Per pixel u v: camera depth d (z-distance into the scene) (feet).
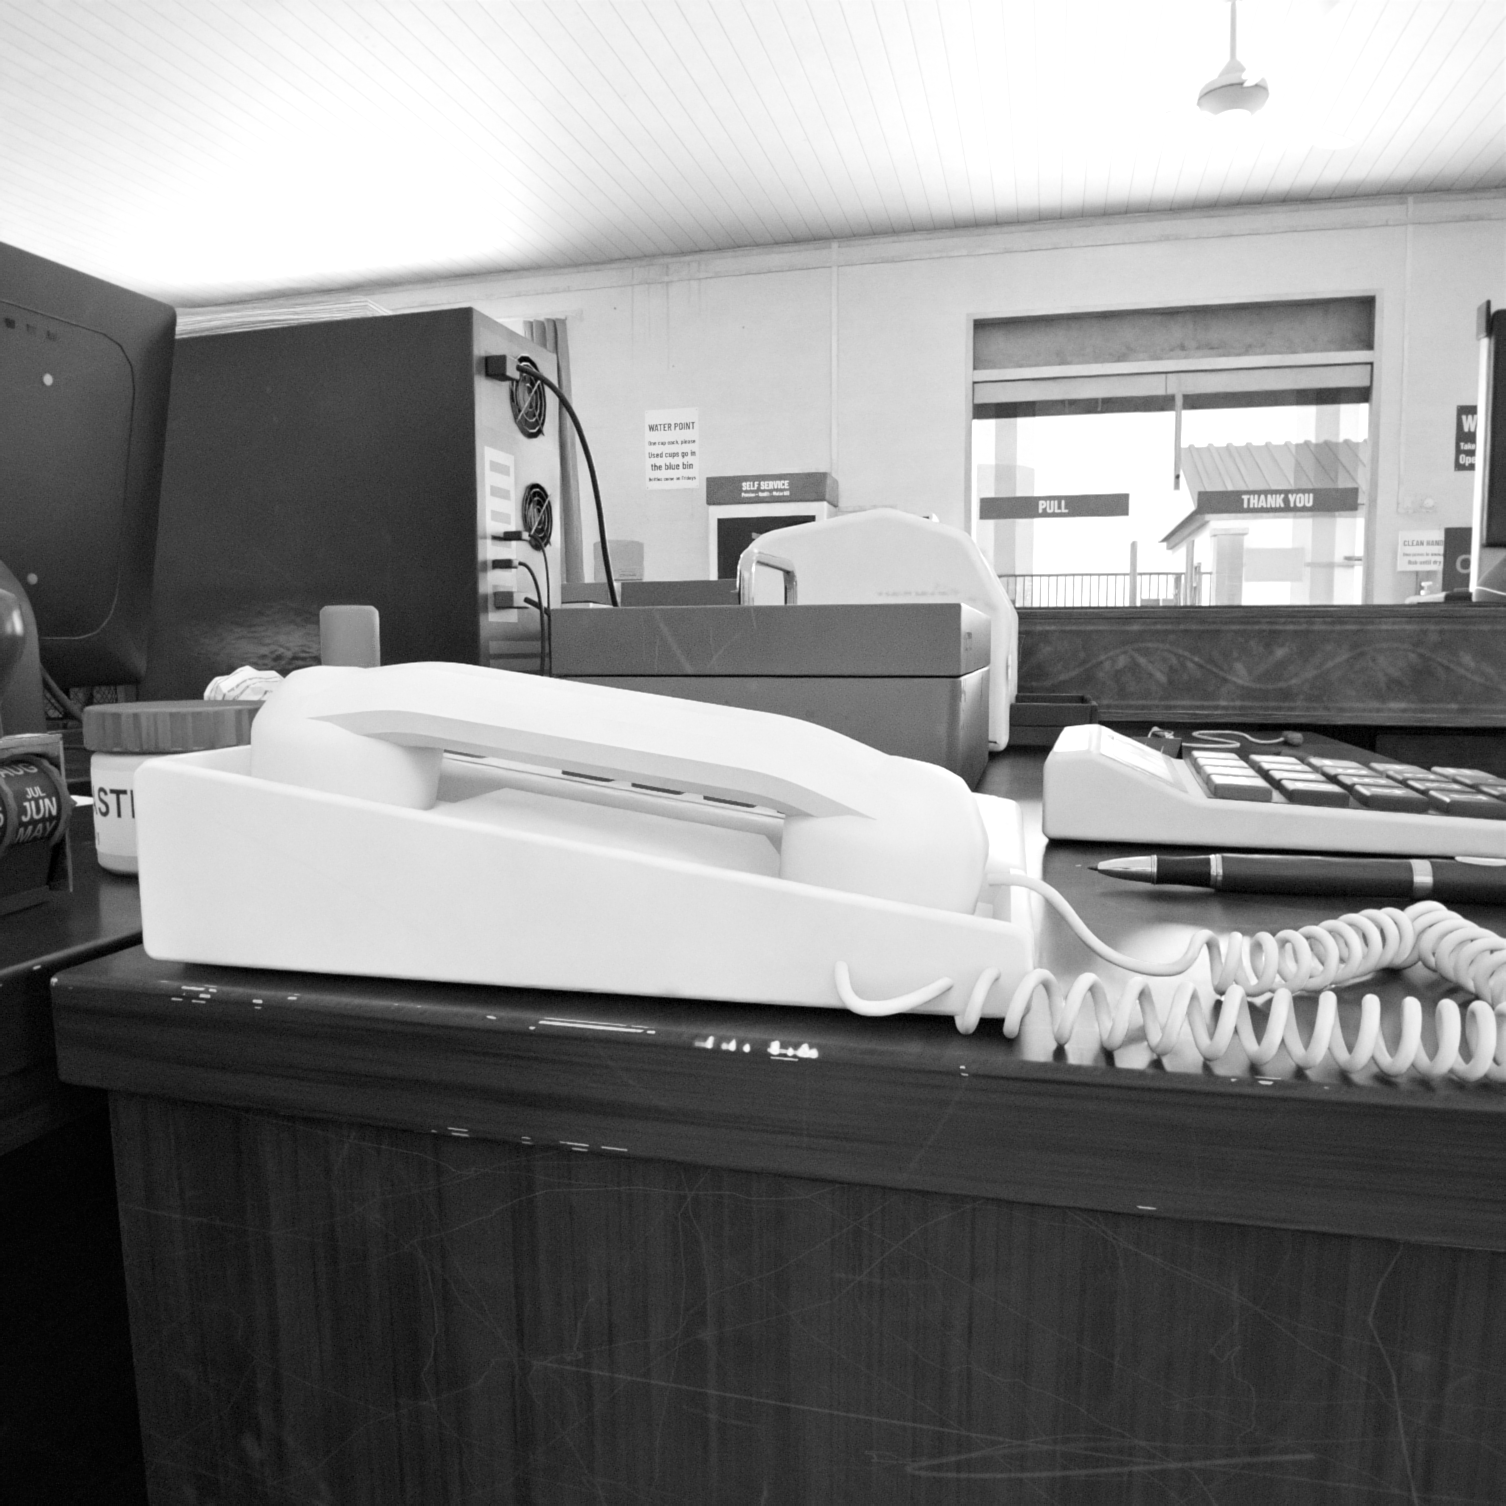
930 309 18.070
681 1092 0.722
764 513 18.071
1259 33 11.846
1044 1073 0.662
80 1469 1.194
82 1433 1.197
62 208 16.384
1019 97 13.411
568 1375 0.805
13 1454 1.110
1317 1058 0.629
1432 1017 0.735
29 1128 0.920
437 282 20.182
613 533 19.843
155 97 13.101
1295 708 3.175
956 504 18.293
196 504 3.206
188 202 16.333
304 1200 0.848
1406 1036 0.613
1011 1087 0.667
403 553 3.051
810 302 18.547
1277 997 0.643
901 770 0.788
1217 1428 0.689
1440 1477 0.657
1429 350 16.296
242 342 3.113
